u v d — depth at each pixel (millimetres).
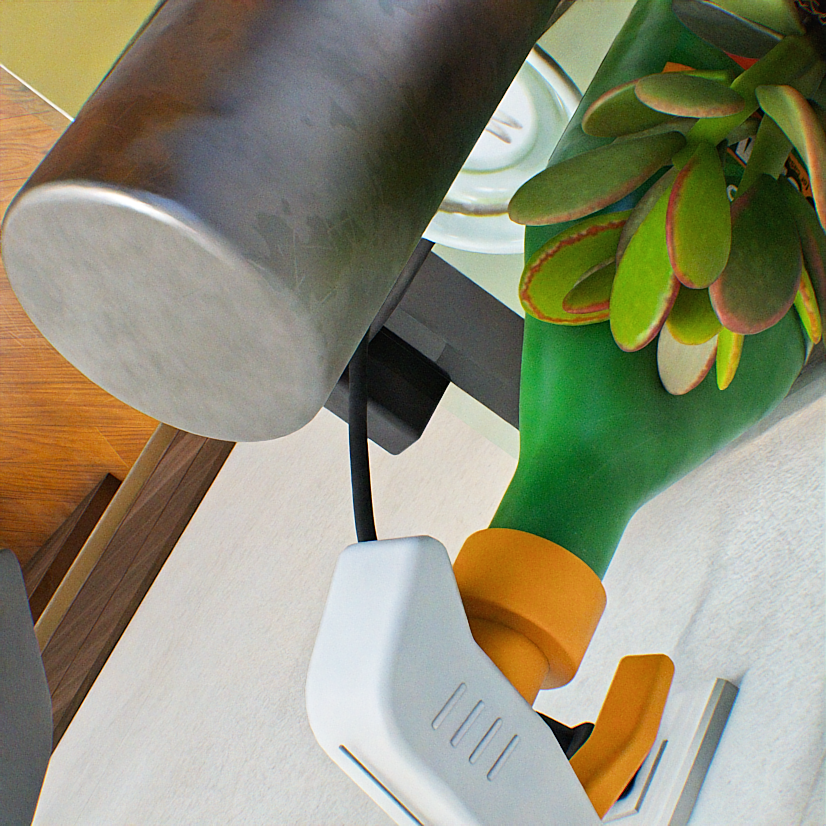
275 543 1246
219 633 1221
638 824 473
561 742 489
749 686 483
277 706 945
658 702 392
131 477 2350
